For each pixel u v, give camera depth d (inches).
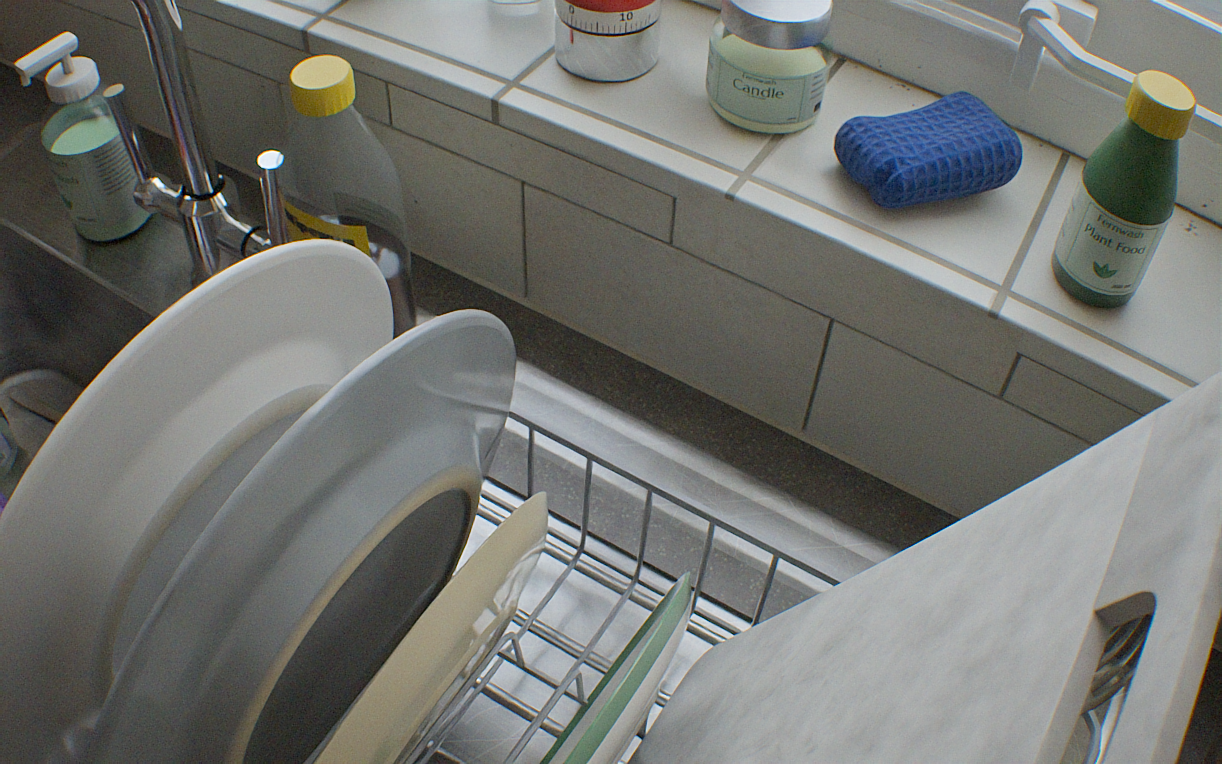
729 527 20.62
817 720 14.06
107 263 30.65
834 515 25.79
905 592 14.64
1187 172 22.82
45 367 36.56
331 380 17.83
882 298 22.69
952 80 25.11
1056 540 11.71
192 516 15.77
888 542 25.32
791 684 15.87
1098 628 9.89
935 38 24.60
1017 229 22.75
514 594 17.71
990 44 23.84
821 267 23.09
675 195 24.07
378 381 13.88
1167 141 18.37
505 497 26.22
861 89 25.67
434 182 28.42
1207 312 21.40
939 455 24.81
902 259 22.06
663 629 15.17
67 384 36.34
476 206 28.14
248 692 13.74
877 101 25.39
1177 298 21.63
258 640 13.59
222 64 30.02
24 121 35.27
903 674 12.81
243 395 15.72
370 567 15.36
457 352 15.76
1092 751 17.61
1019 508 13.22
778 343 25.40
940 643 12.53
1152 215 19.21
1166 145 18.42
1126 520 10.55
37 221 31.85
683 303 26.31
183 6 29.15
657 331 27.53
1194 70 21.57
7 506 12.83
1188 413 10.78
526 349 28.82
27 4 33.93
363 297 18.58
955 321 21.94
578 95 25.22
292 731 16.31
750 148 24.12
